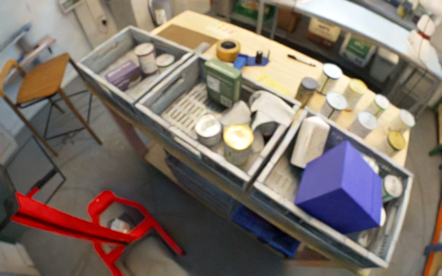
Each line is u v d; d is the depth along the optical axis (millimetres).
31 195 505
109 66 854
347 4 1218
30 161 1543
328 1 1205
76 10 1614
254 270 1245
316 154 566
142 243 1304
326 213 449
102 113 1804
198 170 649
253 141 648
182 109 737
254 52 914
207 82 696
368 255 417
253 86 699
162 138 694
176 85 714
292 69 868
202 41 944
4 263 838
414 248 1258
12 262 927
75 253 1227
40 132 1700
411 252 1245
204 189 1009
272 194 491
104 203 1328
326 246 527
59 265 1168
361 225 421
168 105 733
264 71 854
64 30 1636
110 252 1184
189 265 1252
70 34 1721
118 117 1041
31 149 1602
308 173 522
